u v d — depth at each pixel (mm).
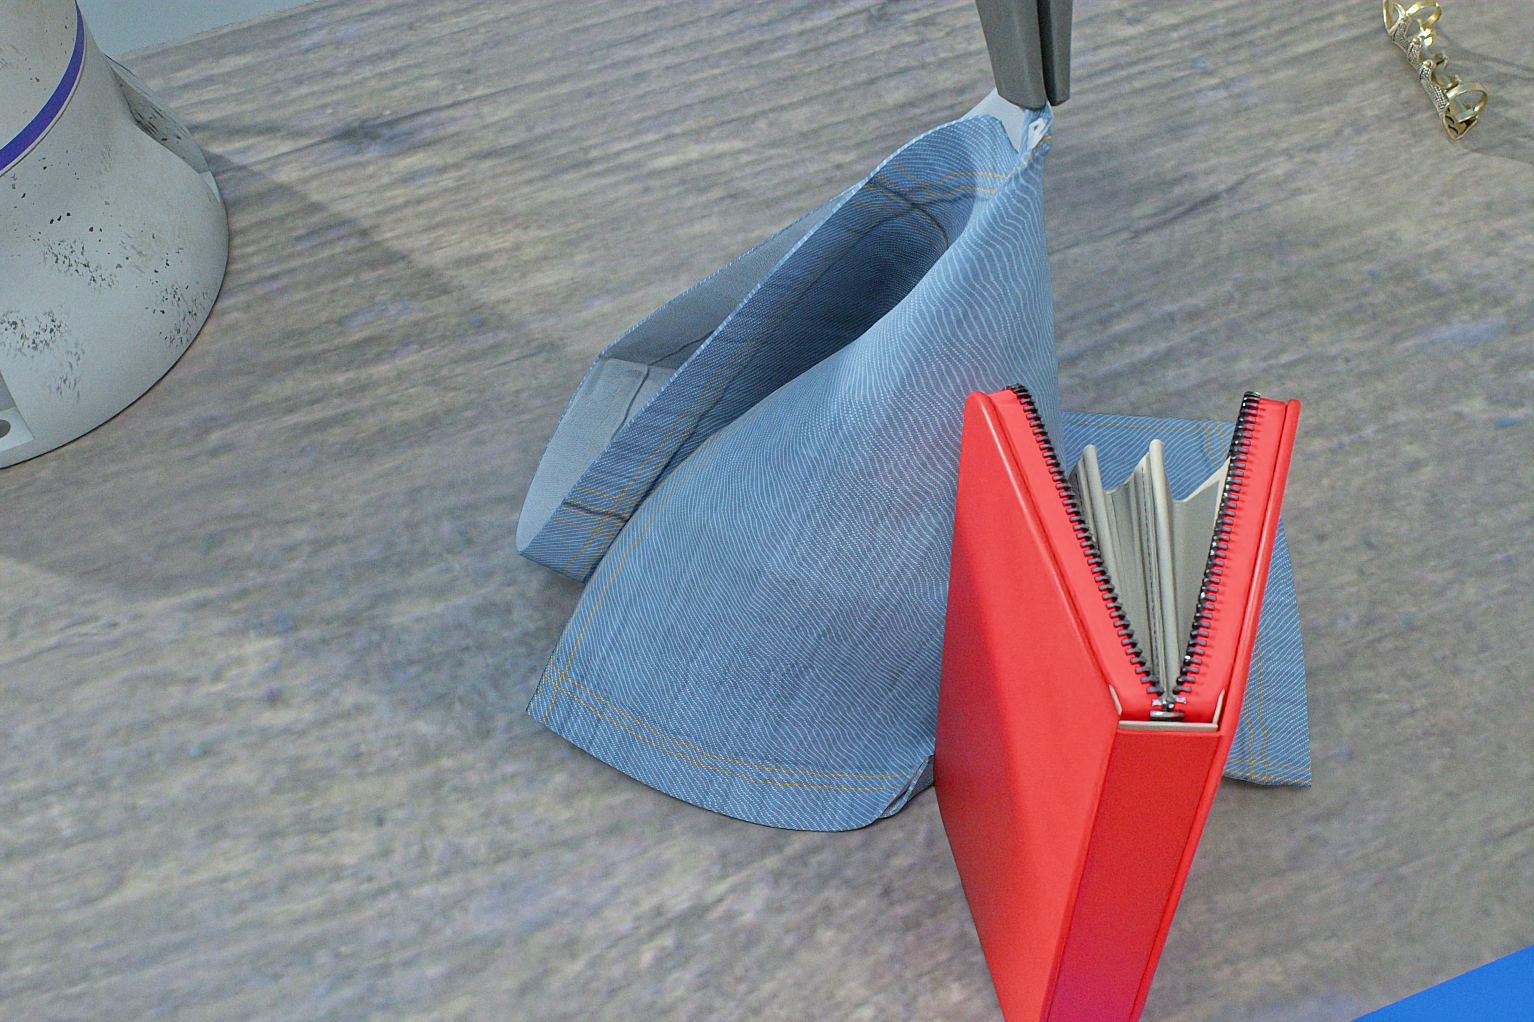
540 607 611
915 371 441
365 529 632
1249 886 547
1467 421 645
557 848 561
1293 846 554
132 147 650
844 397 457
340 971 540
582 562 563
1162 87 747
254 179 731
